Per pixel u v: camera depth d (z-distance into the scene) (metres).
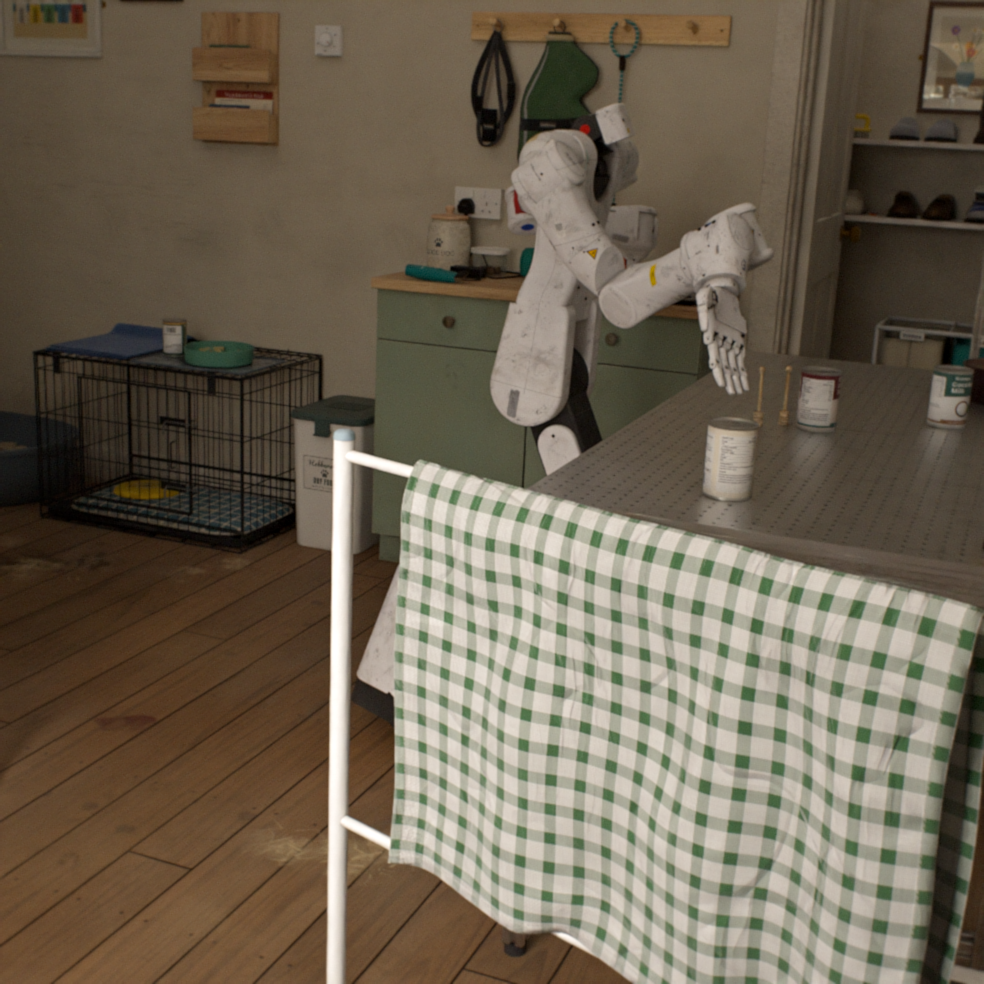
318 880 2.328
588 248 2.386
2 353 4.844
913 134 4.556
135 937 2.140
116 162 4.471
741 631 0.800
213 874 2.330
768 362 3.189
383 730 2.914
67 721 2.882
